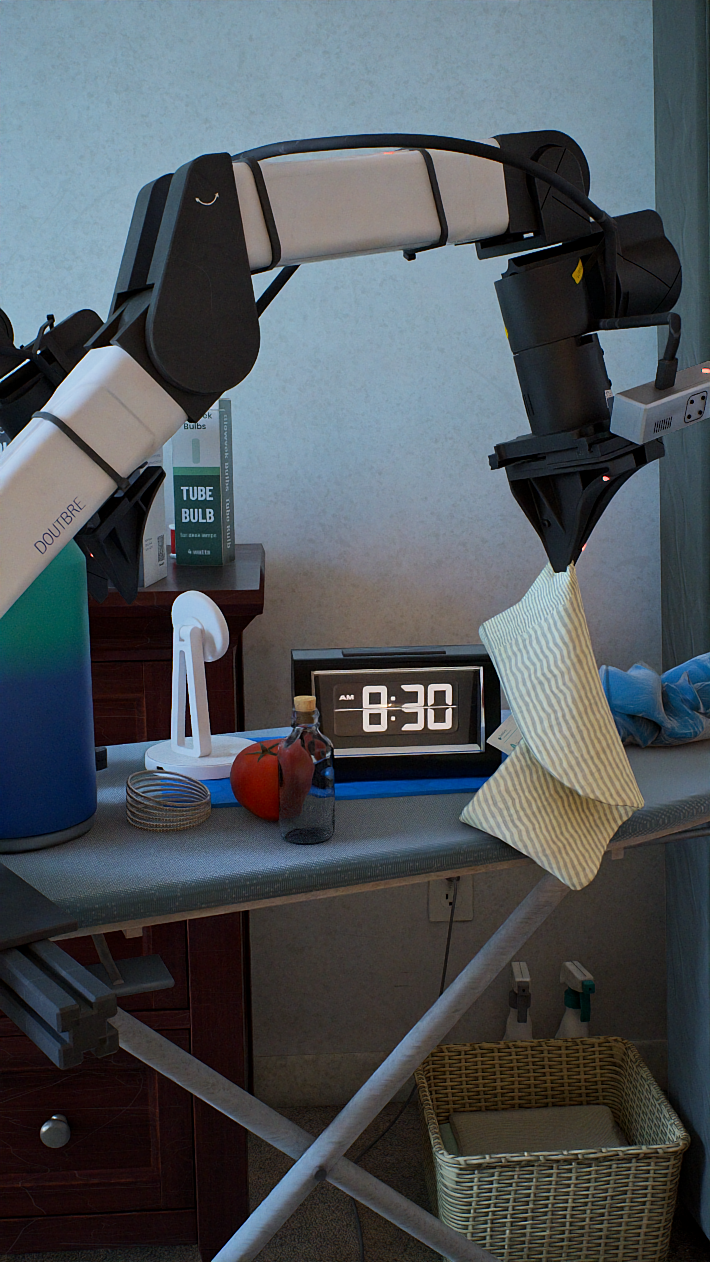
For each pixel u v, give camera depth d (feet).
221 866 2.749
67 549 2.839
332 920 6.344
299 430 5.908
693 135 4.954
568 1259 5.109
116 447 2.249
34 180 5.634
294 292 5.797
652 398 2.433
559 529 2.877
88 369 2.242
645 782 3.340
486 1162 4.941
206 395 2.286
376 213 2.416
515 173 2.505
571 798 2.956
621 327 2.564
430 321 5.863
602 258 2.691
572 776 2.851
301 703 2.852
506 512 6.045
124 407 2.233
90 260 5.710
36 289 5.715
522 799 2.909
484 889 6.373
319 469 5.947
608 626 6.179
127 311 2.336
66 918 2.168
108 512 3.577
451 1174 4.983
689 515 5.095
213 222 2.202
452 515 6.029
